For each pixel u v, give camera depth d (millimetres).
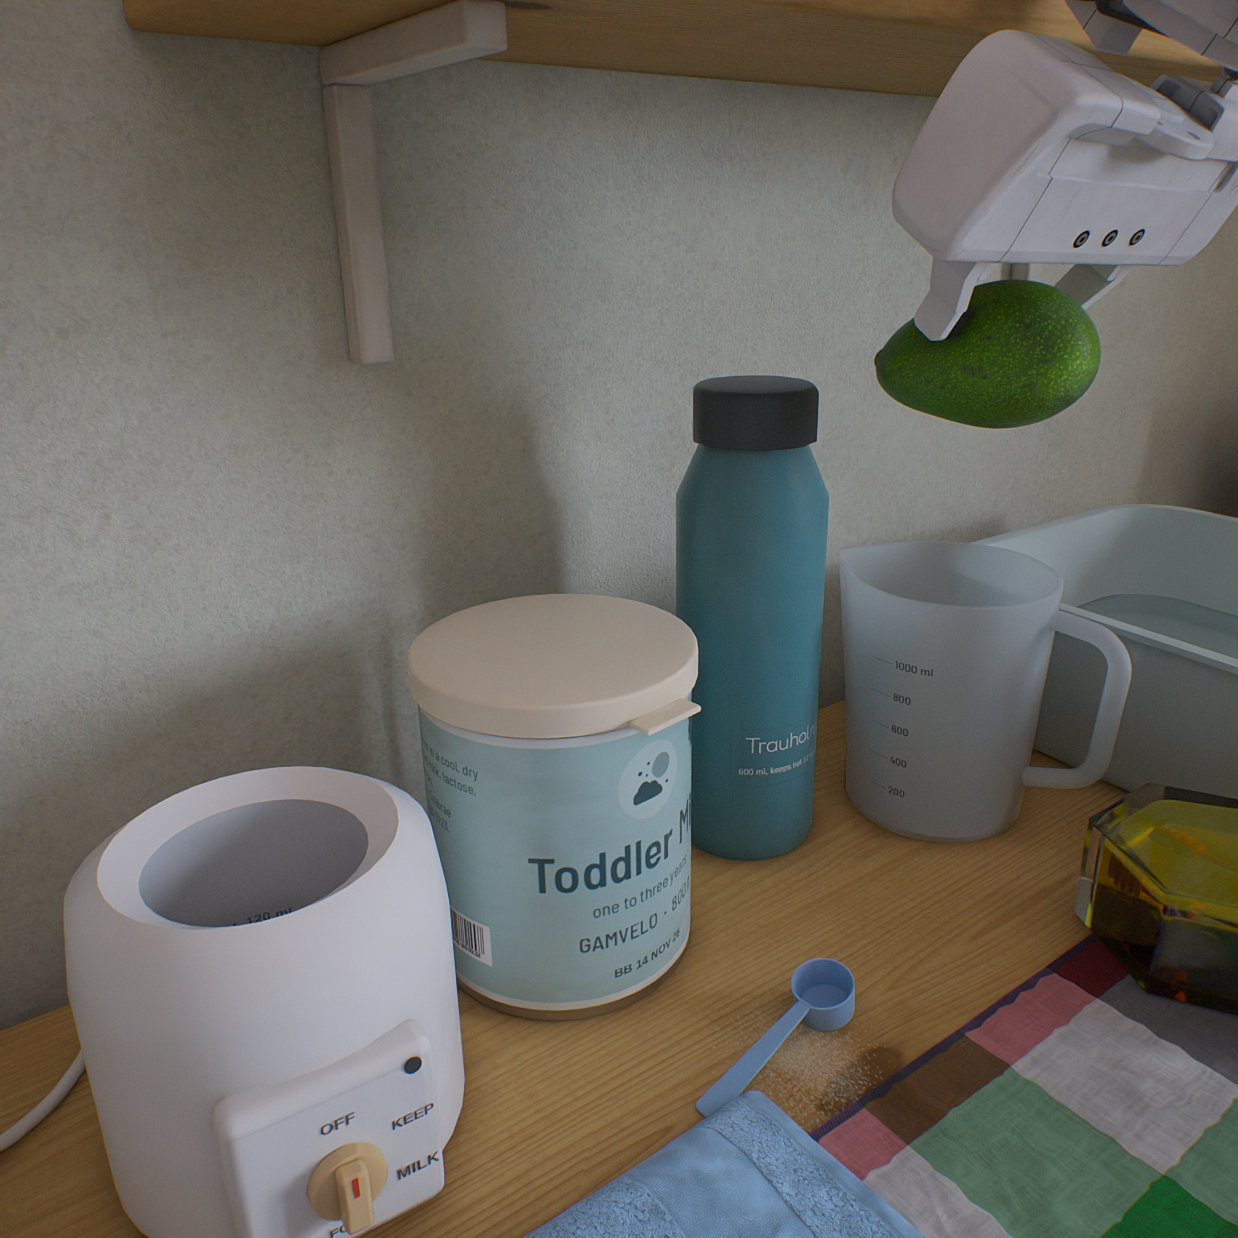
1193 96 436
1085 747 666
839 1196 378
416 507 558
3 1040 467
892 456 784
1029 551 793
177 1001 326
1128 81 392
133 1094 341
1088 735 661
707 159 611
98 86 423
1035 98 363
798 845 604
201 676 513
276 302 487
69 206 428
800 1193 375
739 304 655
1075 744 672
